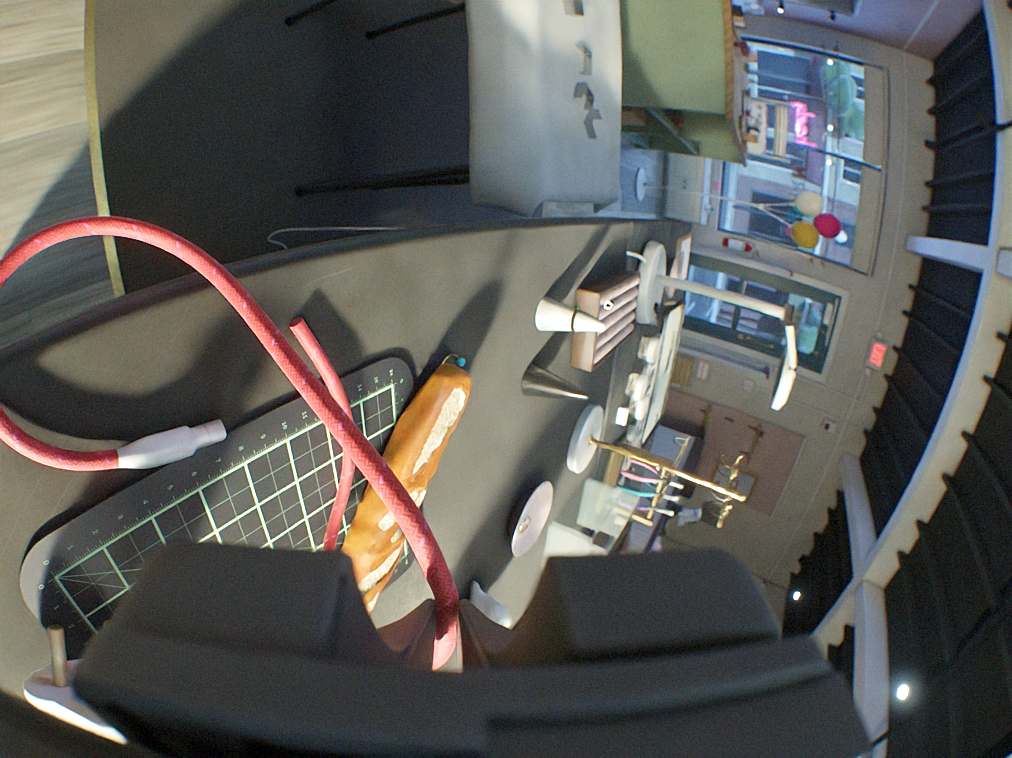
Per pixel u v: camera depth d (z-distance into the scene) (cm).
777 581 506.9
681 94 126.9
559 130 61.9
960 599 121.7
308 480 23.8
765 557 509.1
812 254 318.4
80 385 13.1
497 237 29.7
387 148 119.0
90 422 13.9
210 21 62.0
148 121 66.3
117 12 45.8
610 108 73.1
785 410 420.7
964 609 114.8
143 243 79.3
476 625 9.9
